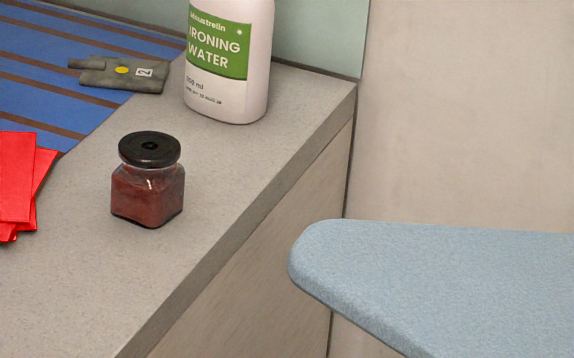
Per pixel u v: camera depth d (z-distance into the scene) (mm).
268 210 1591
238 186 1560
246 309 1609
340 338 1940
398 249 1547
